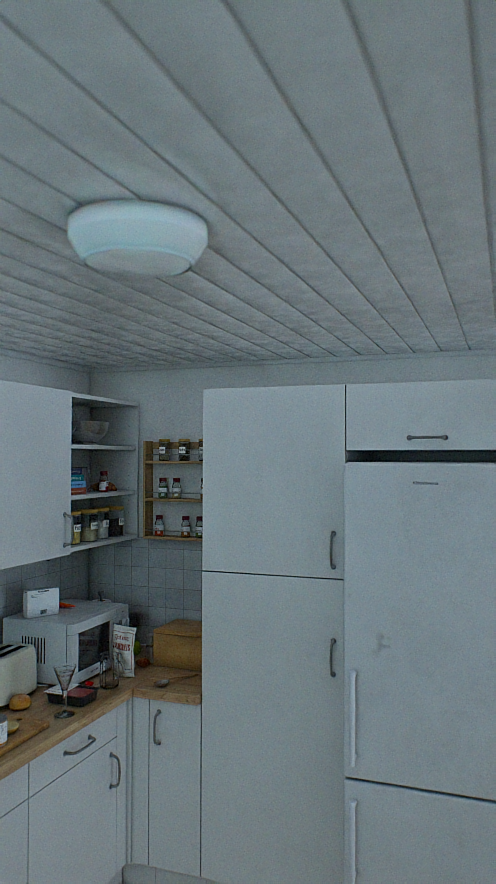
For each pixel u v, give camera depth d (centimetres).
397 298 209.5
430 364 316.0
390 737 254.5
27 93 92.2
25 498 271.6
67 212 136.8
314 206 133.2
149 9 74.9
